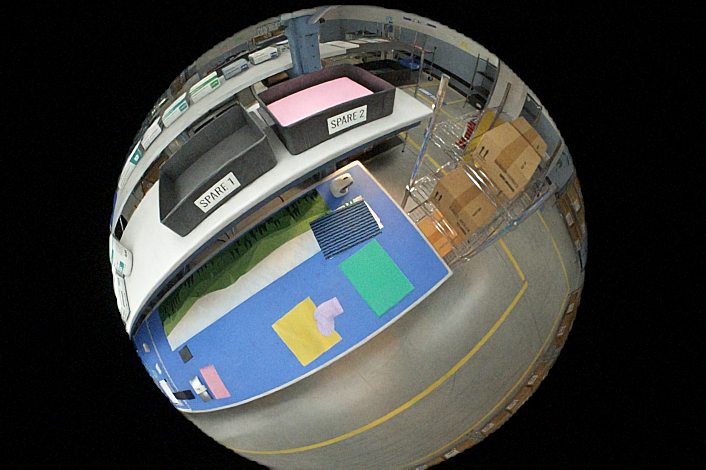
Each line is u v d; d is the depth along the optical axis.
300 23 0.293
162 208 0.315
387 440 1.282
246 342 0.835
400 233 0.990
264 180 0.410
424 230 1.255
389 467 1.056
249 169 0.372
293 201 1.061
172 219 0.309
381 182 2.158
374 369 1.578
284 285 0.924
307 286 0.921
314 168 0.437
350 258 0.953
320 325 0.859
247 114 0.375
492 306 1.696
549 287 1.679
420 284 0.909
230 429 1.240
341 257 0.960
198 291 0.912
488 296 1.733
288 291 0.914
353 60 3.346
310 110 0.416
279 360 0.810
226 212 0.389
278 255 0.969
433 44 2.254
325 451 1.232
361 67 1.355
